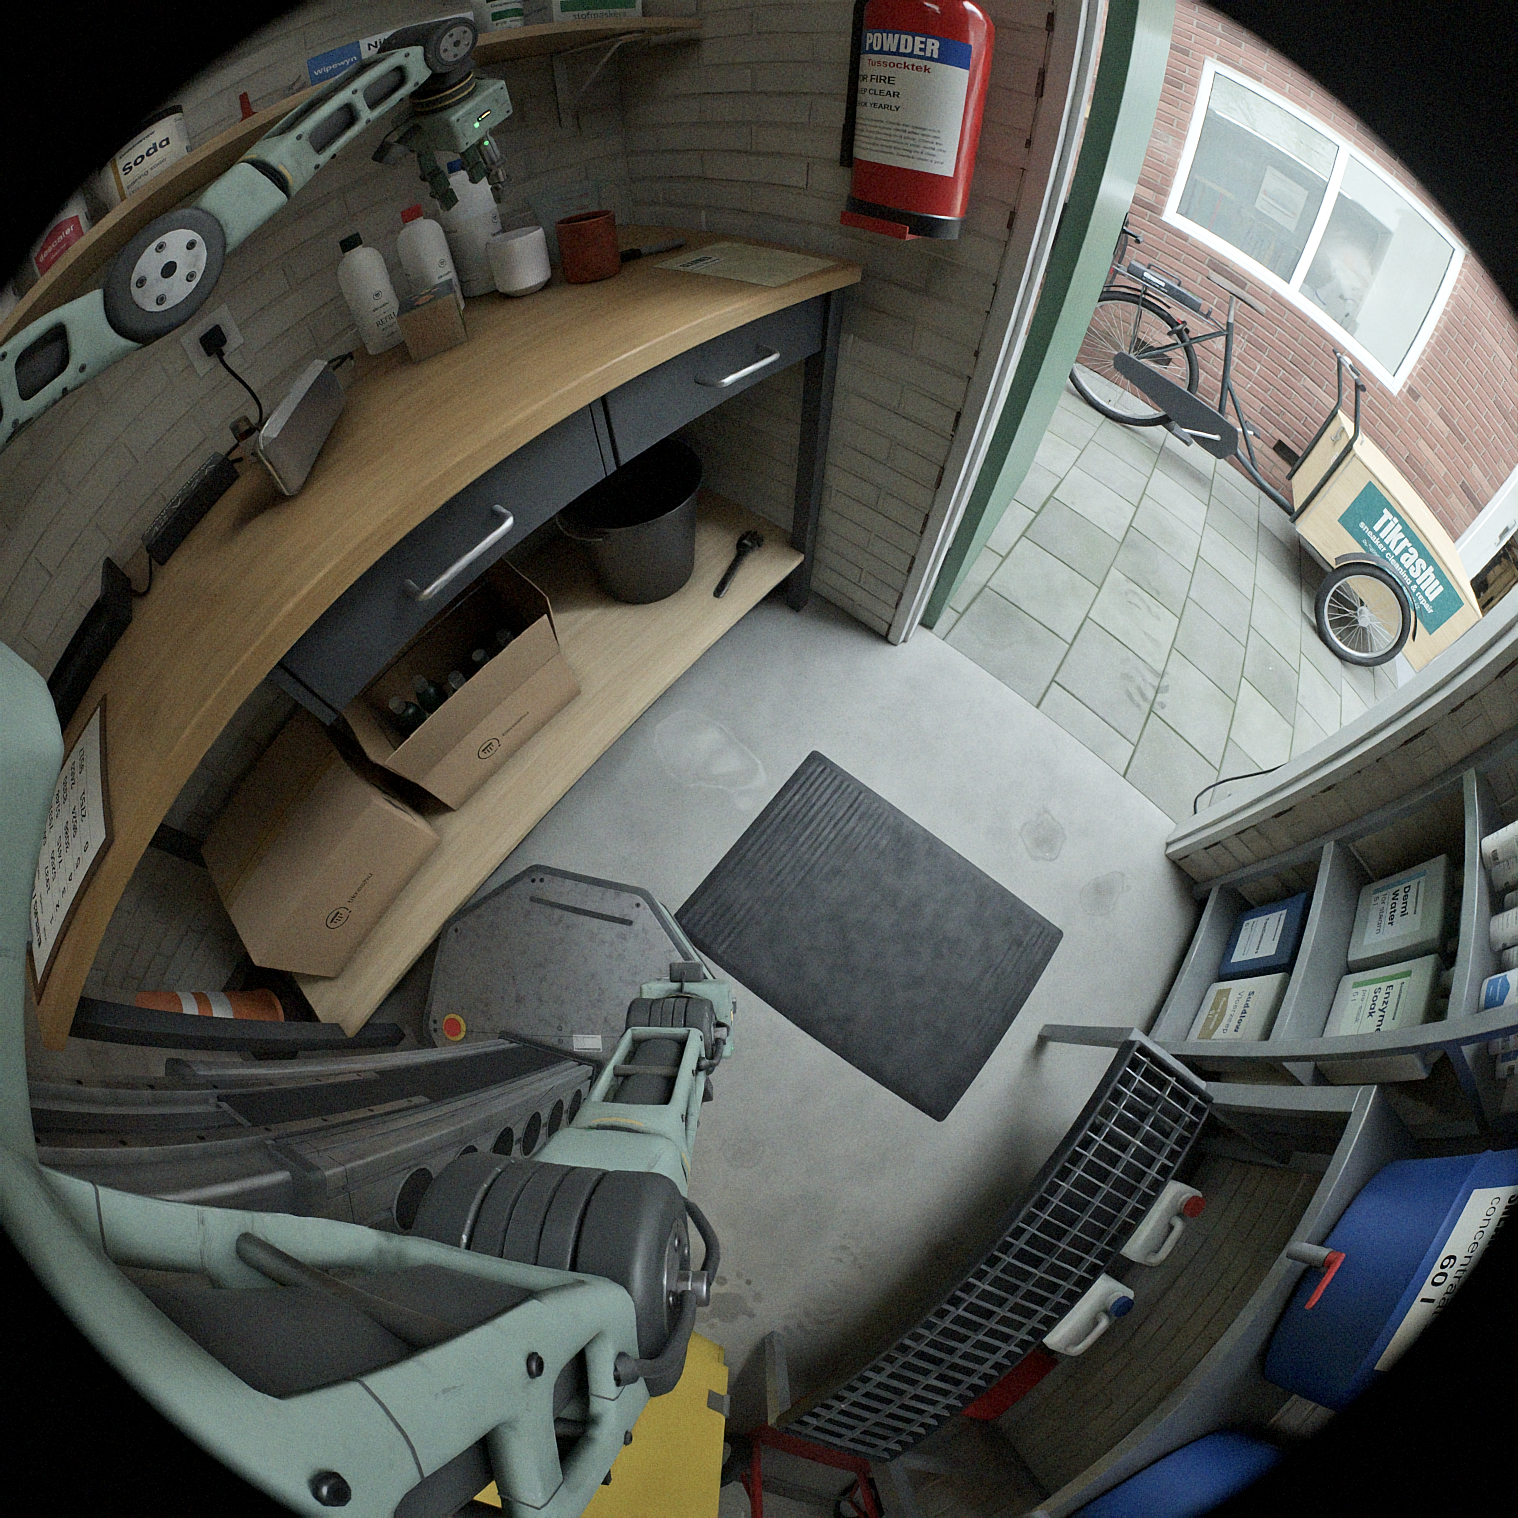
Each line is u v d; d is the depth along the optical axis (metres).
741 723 1.305
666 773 1.258
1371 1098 0.288
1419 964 0.370
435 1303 0.061
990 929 1.115
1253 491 1.841
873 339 0.749
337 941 0.811
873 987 1.076
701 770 1.261
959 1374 0.461
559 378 0.453
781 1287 0.813
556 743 1.045
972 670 1.364
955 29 0.150
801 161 0.502
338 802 0.744
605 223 0.495
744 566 1.208
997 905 1.135
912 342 0.710
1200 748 1.286
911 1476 0.462
